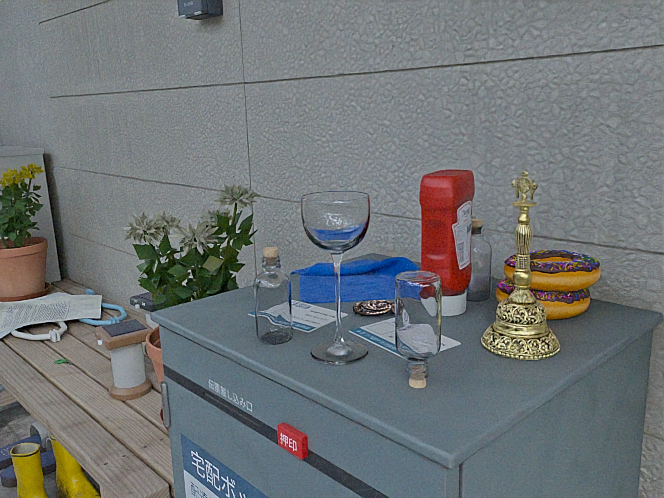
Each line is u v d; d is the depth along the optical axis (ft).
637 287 2.351
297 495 1.922
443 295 2.300
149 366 4.396
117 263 6.014
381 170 3.206
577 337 2.059
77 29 5.663
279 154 3.816
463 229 2.230
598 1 2.268
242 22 3.844
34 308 5.576
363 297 2.527
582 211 2.452
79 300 5.735
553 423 1.802
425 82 2.897
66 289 6.393
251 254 4.254
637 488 2.448
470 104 2.738
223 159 4.292
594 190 2.401
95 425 3.597
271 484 2.027
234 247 3.289
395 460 1.555
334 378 1.798
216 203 4.468
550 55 2.443
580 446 1.973
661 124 2.187
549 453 1.813
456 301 2.281
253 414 2.031
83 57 5.685
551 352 1.903
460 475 1.488
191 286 3.425
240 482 2.179
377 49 3.077
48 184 7.040
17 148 6.769
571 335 2.077
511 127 2.612
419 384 1.718
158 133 4.914
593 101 2.343
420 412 1.586
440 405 1.620
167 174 4.932
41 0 6.148
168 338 2.403
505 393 1.678
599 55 2.298
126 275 5.908
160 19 4.561
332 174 3.491
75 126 6.138
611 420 2.134
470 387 1.718
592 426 2.019
